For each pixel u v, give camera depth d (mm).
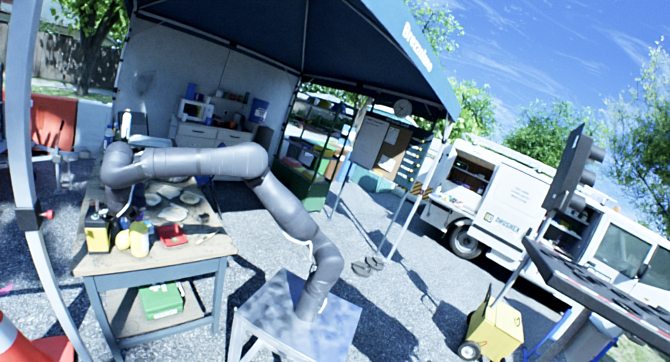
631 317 230
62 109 1651
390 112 5535
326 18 2350
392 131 2778
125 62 1955
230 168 471
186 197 1141
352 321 812
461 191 3646
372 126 2969
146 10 1851
